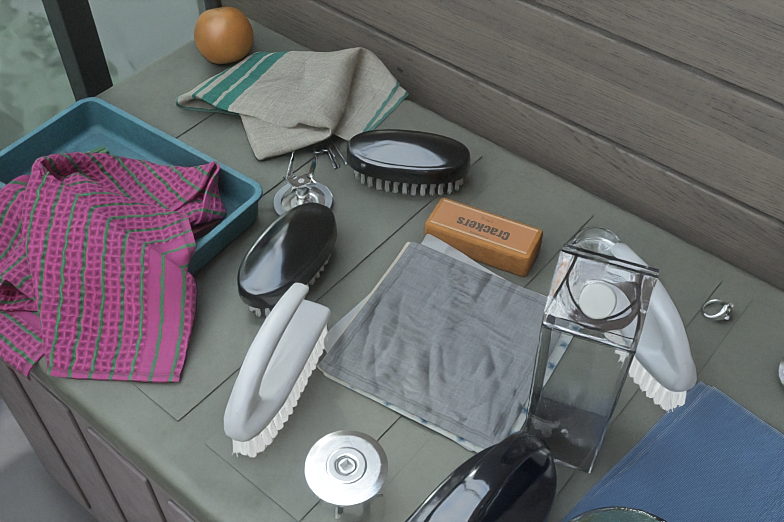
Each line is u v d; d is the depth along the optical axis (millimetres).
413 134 919
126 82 1071
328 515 697
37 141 953
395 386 770
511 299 835
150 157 972
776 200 871
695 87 856
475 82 1051
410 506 700
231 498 707
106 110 980
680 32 831
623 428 749
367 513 696
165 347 792
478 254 864
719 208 923
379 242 891
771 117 821
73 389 780
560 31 923
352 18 1137
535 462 675
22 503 1288
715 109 856
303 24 1202
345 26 1147
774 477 711
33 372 825
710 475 713
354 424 750
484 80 1049
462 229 863
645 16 846
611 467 724
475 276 854
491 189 942
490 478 598
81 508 1282
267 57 1073
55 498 1293
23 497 1294
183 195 894
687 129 891
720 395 762
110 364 788
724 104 846
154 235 831
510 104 1034
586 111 964
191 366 791
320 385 777
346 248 886
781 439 732
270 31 1144
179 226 837
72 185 857
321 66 1043
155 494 850
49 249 807
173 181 905
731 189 899
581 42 914
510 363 786
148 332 798
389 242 893
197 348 804
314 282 856
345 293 849
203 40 1051
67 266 803
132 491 899
